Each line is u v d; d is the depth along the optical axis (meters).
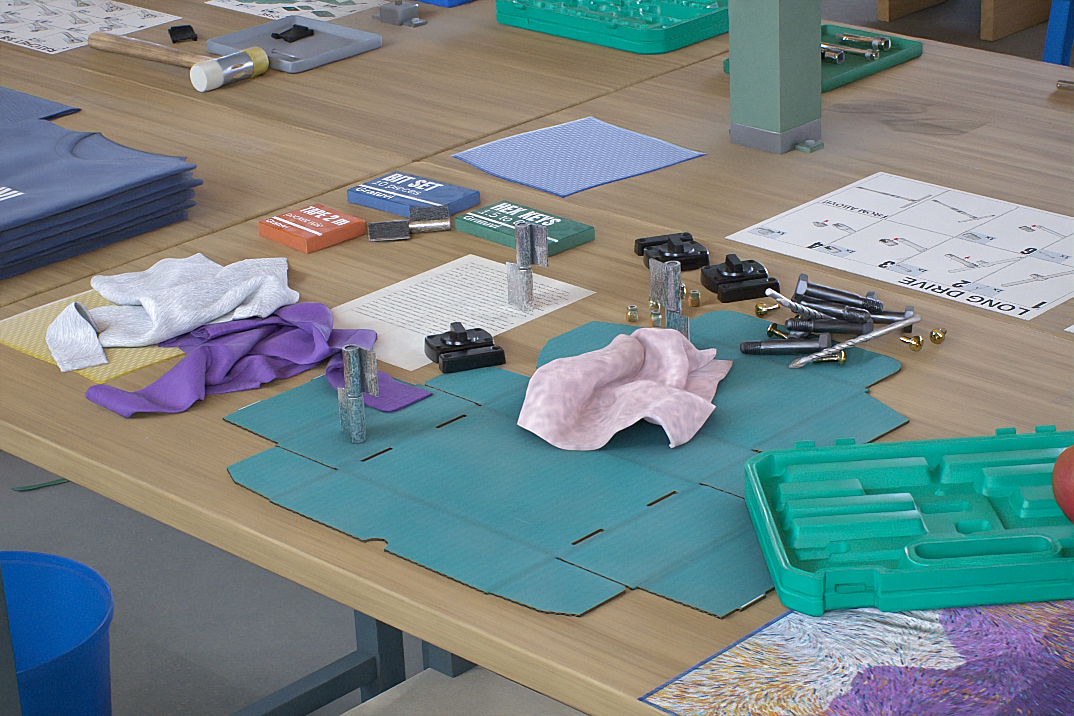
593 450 2.055
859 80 2.972
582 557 1.883
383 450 2.074
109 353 2.297
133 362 2.275
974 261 2.414
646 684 1.714
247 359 2.228
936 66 3.011
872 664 1.723
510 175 2.708
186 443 2.110
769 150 2.742
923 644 1.745
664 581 1.842
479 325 2.321
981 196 2.581
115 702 3.319
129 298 2.359
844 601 1.785
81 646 2.760
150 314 2.309
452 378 2.203
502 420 2.117
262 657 3.411
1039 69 2.981
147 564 3.679
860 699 1.682
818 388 2.149
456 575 1.865
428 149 2.805
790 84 2.715
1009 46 5.921
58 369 2.270
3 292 2.454
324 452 2.074
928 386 2.150
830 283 2.379
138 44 3.176
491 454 2.056
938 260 2.420
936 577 1.773
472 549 1.902
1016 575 1.777
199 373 2.189
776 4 2.671
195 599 3.573
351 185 2.703
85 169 2.619
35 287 2.463
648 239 2.473
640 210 2.590
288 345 2.257
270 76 3.097
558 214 2.590
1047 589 1.783
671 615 1.801
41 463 2.144
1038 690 1.682
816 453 1.960
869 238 2.484
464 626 1.804
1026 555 1.788
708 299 2.356
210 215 2.634
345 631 3.468
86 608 2.937
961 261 2.415
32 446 2.146
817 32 2.727
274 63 3.115
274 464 2.057
